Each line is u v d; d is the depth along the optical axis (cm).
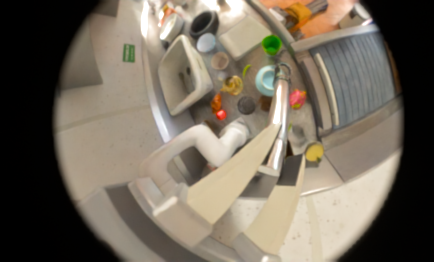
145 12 31.3
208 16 38.6
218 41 41.0
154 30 43.6
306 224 10.3
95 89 13.5
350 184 9.7
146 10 31.4
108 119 19.3
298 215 14.4
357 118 18.4
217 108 50.3
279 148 6.2
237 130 42.2
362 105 15.5
